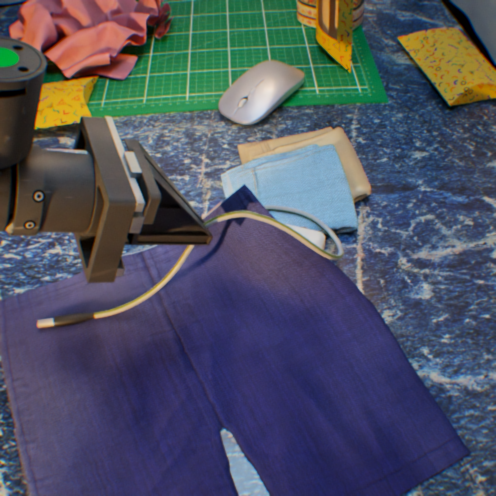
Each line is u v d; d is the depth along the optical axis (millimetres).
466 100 749
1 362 530
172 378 516
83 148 478
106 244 424
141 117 749
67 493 448
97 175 425
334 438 477
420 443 469
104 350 534
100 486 453
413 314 554
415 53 807
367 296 568
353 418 487
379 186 661
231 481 456
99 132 455
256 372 518
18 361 527
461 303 559
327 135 692
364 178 648
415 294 568
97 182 425
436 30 822
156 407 498
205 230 506
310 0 856
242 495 451
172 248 599
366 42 846
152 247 601
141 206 413
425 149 698
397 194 652
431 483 450
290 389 506
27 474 458
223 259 581
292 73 759
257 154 688
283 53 829
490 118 736
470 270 584
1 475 459
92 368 523
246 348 533
